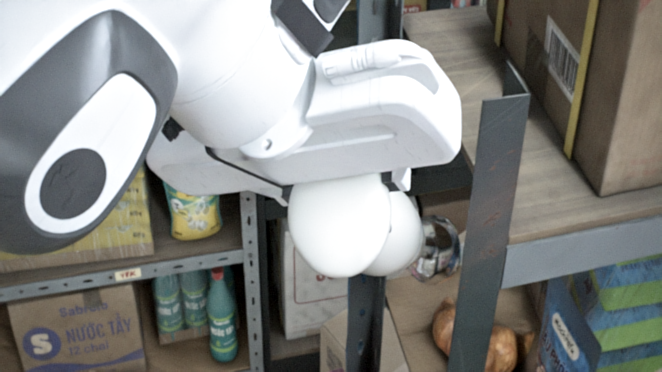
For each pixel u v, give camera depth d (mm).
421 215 2337
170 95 373
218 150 497
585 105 705
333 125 474
